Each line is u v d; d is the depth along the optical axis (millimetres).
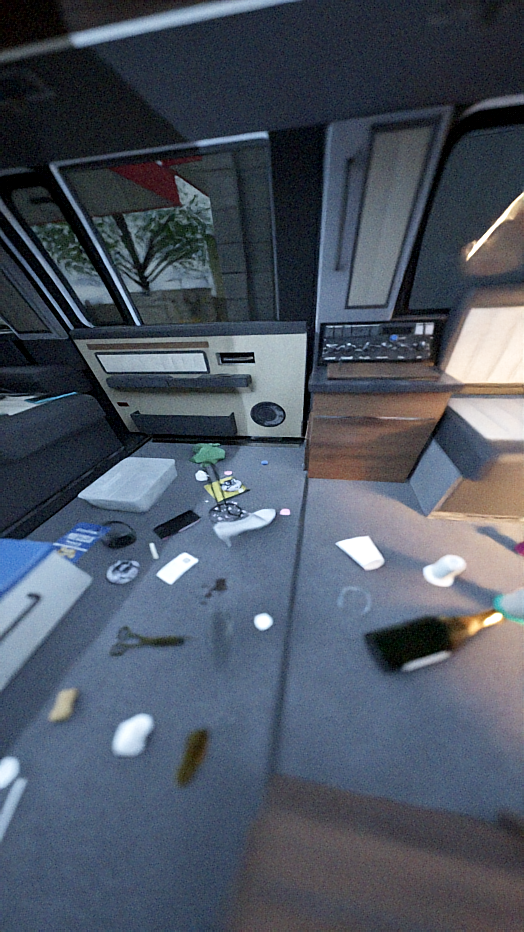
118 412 1391
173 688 499
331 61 420
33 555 541
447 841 279
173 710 472
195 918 311
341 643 554
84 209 789
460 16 355
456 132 588
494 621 537
